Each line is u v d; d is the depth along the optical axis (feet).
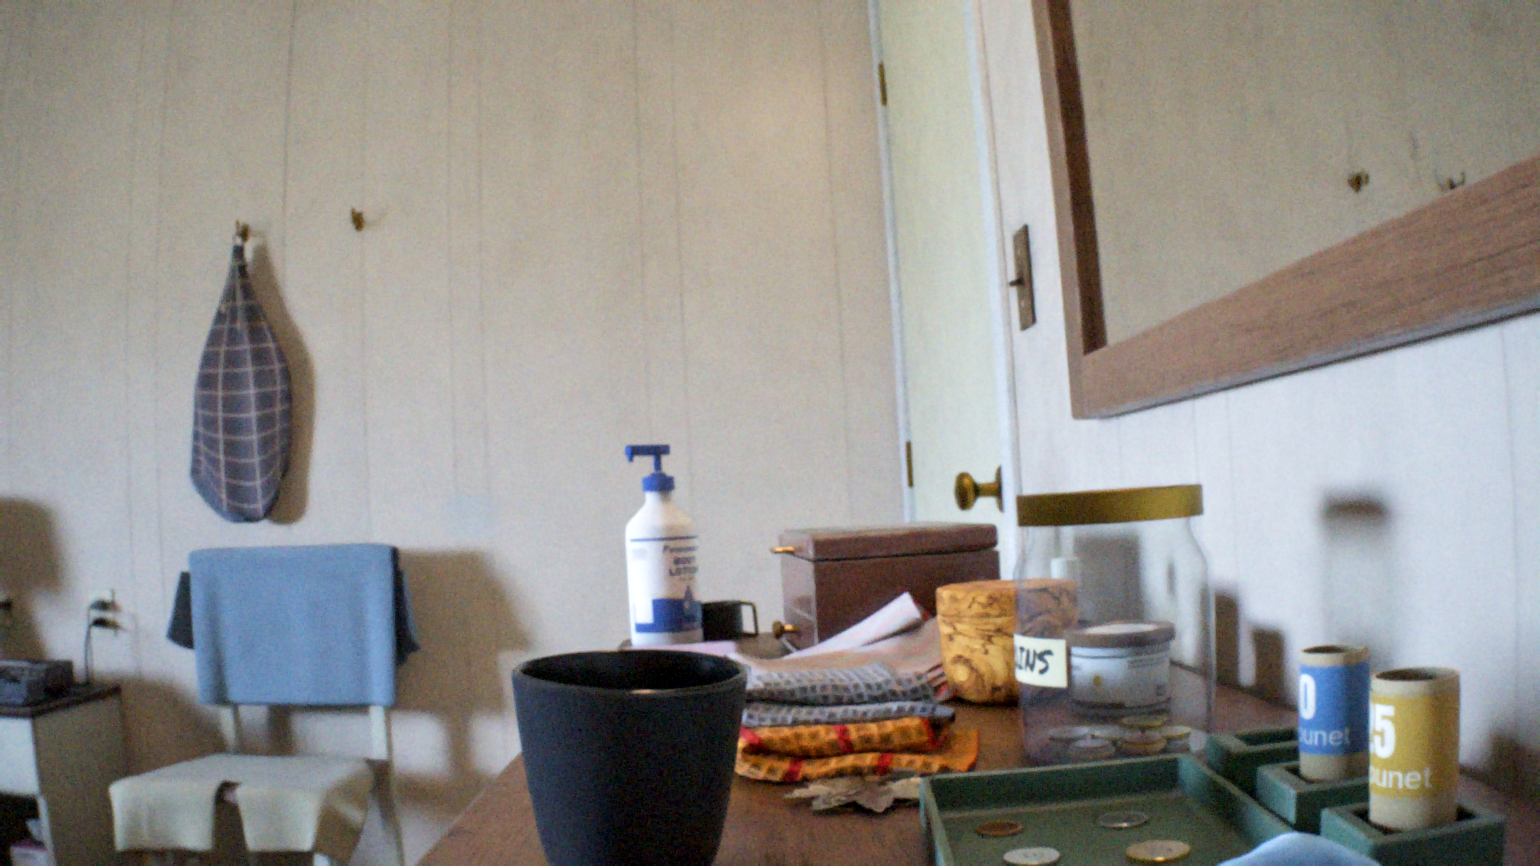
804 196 8.837
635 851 1.383
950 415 6.747
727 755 1.442
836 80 8.887
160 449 8.701
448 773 8.591
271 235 8.796
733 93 8.875
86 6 8.895
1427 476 1.810
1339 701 1.300
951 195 6.266
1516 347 1.527
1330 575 2.191
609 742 1.361
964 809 1.699
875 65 8.728
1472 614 1.670
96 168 8.818
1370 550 2.022
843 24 8.912
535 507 8.702
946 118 6.233
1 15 8.891
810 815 1.809
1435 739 1.064
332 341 8.755
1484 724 1.622
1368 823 1.161
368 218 8.807
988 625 2.617
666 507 4.151
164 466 8.694
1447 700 1.067
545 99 8.864
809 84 8.884
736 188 8.836
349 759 7.995
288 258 8.787
